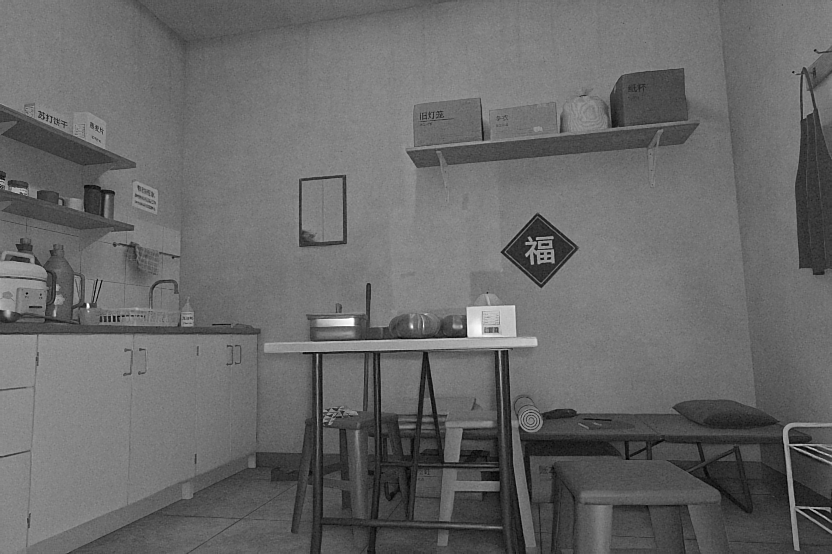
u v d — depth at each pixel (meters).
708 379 2.733
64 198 2.432
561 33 3.073
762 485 2.523
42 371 1.789
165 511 2.362
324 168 3.286
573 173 2.978
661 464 1.248
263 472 3.018
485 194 3.066
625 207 2.903
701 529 1.032
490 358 2.965
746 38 2.580
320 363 1.316
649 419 2.563
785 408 2.367
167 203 3.321
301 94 3.371
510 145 2.828
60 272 2.350
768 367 2.516
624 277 2.866
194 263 3.400
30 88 2.426
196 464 2.575
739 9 2.644
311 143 3.321
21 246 2.228
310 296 3.218
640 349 2.813
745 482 2.105
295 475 2.814
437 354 3.027
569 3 3.082
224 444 2.815
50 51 2.540
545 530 2.017
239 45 3.499
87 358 1.973
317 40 3.387
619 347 2.835
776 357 2.429
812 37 2.007
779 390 2.416
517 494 1.754
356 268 3.178
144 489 2.227
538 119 2.763
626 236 2.886
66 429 1.870
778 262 2.365
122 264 2.916
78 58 2.700
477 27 3.180
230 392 2.895
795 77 2.143
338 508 2.342
